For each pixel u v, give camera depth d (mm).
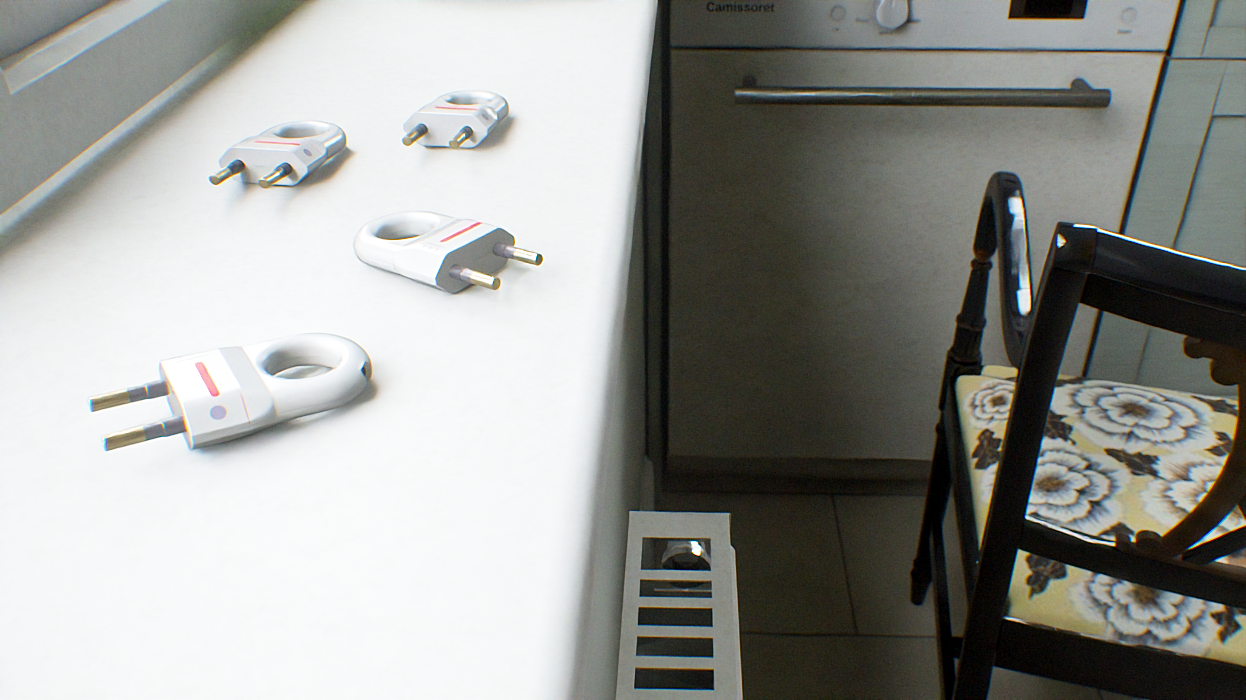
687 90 1304
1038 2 1233
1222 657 905
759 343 1498
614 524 884
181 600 216
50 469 253
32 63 384
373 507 241
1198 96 1305
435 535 233
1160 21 1242
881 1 1218
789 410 1559
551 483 248
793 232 1404
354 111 467
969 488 1096
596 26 585
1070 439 1094
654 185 1386
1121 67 1276
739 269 1435
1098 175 1350
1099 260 627
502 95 486
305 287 330
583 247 354
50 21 416
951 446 1200
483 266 332
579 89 493
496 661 203
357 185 398
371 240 335
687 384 1538
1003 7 1238
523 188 395
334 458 256
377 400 277
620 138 440
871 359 1508
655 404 1574
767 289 1451
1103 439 1087
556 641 209
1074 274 649
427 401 277
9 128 365
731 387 1539
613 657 895
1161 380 1538
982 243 1183
